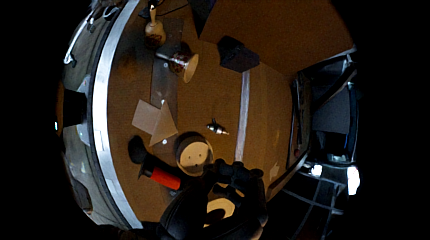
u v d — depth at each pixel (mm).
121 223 432
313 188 418
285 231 219
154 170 207
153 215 231
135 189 213
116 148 192
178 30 257
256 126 406
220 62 323
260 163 437
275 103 469
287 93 542
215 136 326
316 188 388
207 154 308
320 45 162
